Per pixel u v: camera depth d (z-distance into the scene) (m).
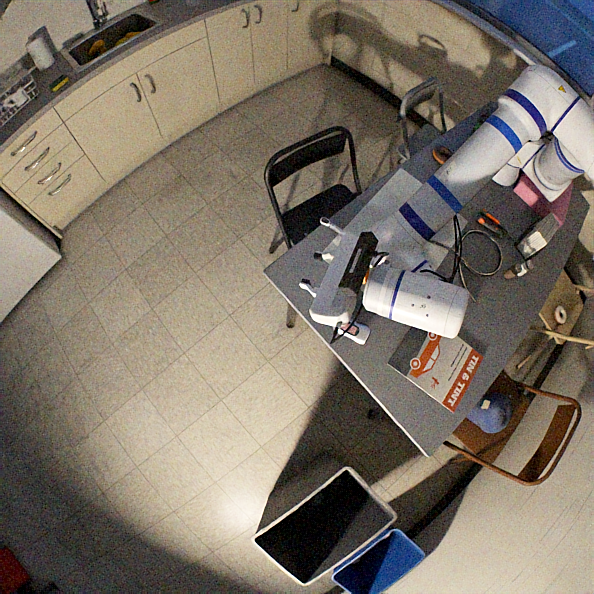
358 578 1.204
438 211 0.649
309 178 1.981
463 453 1.160
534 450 1.146
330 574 1.357
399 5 1.401
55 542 1.334
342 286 0.587
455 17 1.197
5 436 1.516
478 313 0.992
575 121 0.417
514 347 0.959
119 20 1.295
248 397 1.637
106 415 1.595
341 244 0.717
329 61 2.272
